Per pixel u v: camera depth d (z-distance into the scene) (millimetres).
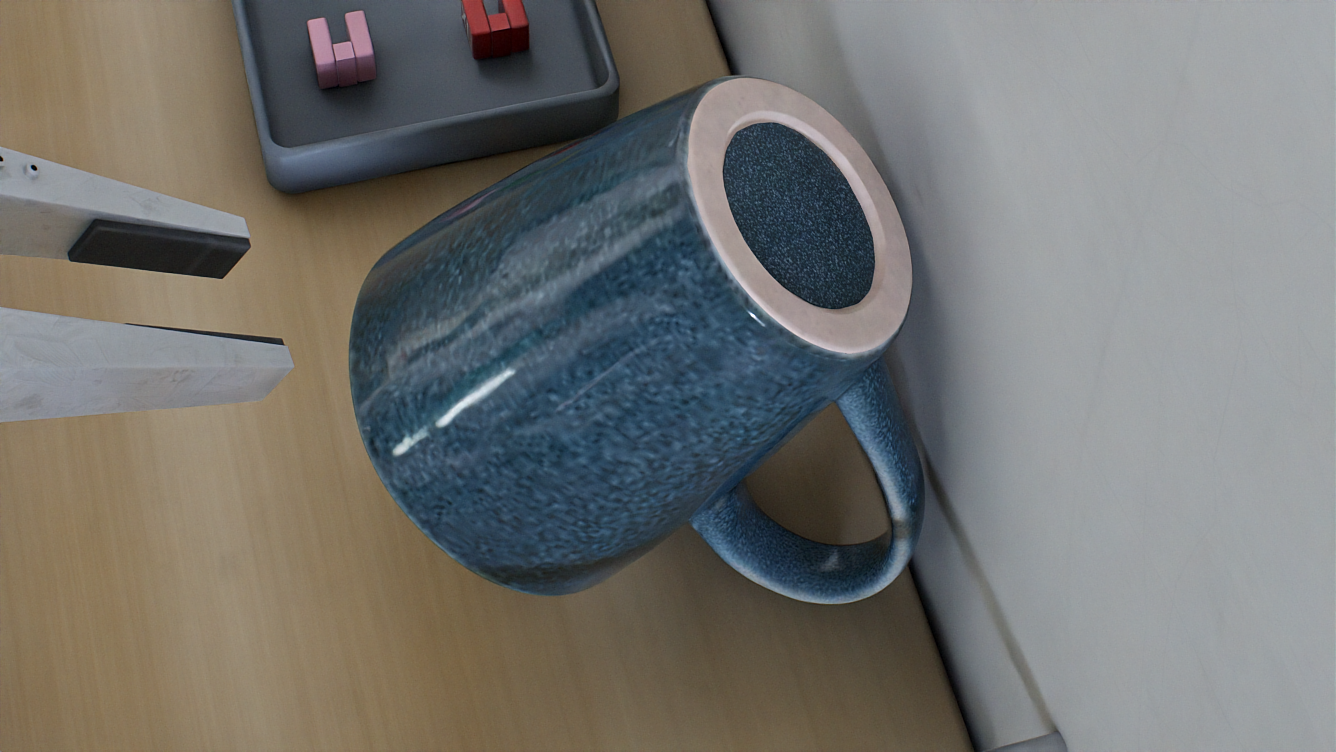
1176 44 335
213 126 586
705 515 505
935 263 472
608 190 449
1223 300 336
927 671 514
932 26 444
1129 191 363
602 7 616
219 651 504
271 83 591
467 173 583
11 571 511
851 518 534
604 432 454
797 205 460
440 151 576
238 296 557
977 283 448
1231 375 338
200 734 493
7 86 589
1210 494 354
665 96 601
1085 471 408
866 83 496
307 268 563
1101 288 383
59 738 490
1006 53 406
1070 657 436
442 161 580
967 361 464
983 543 477
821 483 539
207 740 492
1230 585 353
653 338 442
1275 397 324
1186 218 343
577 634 513
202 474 529
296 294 559
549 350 452
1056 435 420
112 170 576
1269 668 344
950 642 517
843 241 465
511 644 511
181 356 373
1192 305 347
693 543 528
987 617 485
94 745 489
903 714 507
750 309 435
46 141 579
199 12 606
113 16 604
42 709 493
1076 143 382
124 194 387
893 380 521
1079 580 422
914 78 462
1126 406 382
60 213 376
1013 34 401
